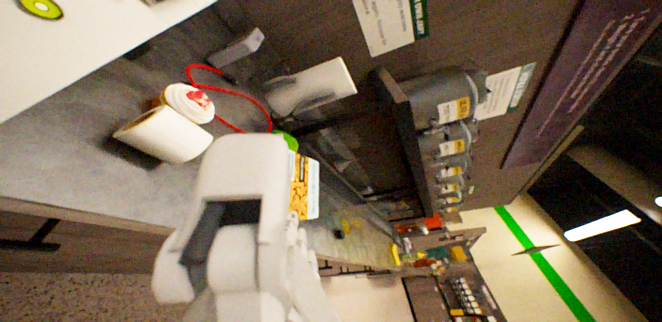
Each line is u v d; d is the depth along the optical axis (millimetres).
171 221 234
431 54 671
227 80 440
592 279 4841
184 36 380
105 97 225
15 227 261
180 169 269
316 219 562
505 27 612
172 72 321
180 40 366
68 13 132
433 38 626
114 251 418
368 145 1091
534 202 6235
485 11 571
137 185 218
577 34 627
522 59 707
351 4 537
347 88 547
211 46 445
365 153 1156
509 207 6391
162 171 247
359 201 1020
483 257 5845
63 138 182
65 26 132
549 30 627
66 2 130
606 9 571
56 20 128
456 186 1074
